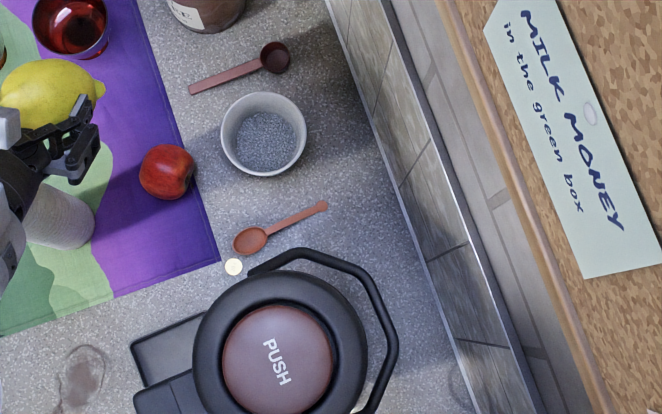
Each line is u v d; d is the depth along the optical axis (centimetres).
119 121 99.4
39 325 95.7
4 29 101.1
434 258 88.8
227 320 60.4
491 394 82.7
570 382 55.7
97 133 69.4
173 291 96.4
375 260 97.1
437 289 94.2
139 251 97.0
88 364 95.0
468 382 94.5
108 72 100.4
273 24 101.6
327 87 100.4
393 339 76.4
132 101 99.8
